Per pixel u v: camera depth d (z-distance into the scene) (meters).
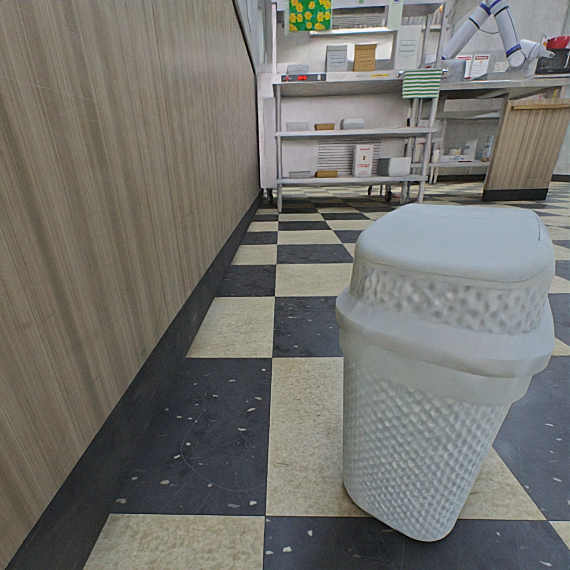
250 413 0.484
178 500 0.359
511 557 0.300
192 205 0.691
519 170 2.570
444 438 0.244
